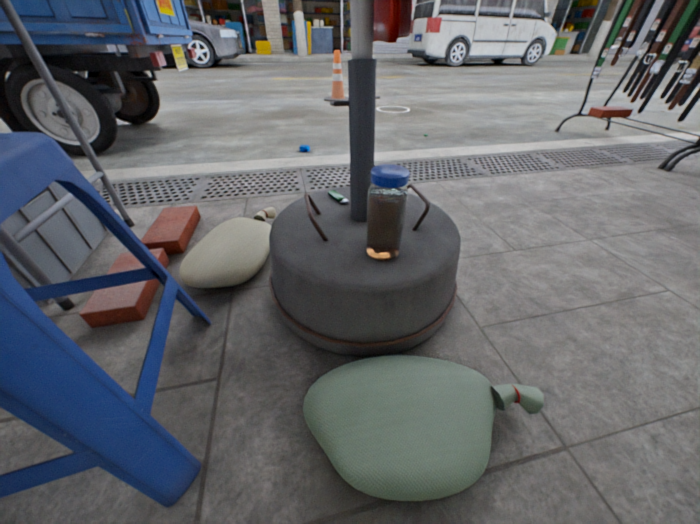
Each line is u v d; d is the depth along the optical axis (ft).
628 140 6.498
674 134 6.965
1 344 0.788
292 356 1.994
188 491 1.394
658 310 2.366
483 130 7.126
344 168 4.987
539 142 6.306
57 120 4.890
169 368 1.912
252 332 2.154
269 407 1.717
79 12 3.993
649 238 3.240
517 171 4.889
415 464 1.287
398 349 1.943
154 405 1.719
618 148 6.032
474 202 3.932
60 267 2.517
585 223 3.498
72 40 4.169
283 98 10.752
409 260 1.793
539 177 4.678
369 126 1.824
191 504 1.355
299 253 1.842
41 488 1.398
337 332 1.833
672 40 4.902
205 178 4.526
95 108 4.875
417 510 1.345
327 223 2.147
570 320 2.272
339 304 1.698
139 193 4.068
